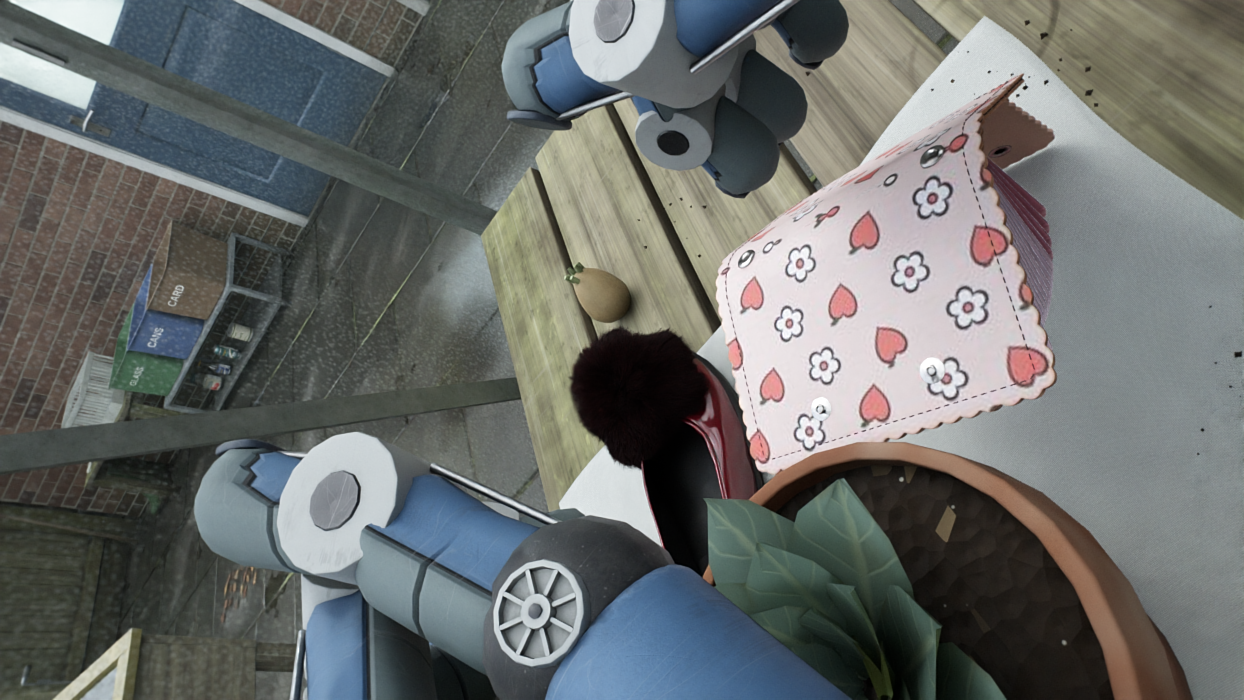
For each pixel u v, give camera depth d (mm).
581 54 190
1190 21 346
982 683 198
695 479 477
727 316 324
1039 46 395
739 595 261
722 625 132
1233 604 284
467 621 145
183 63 3559
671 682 122
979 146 255
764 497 292
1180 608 294
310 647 181
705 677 122
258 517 173
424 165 3215
